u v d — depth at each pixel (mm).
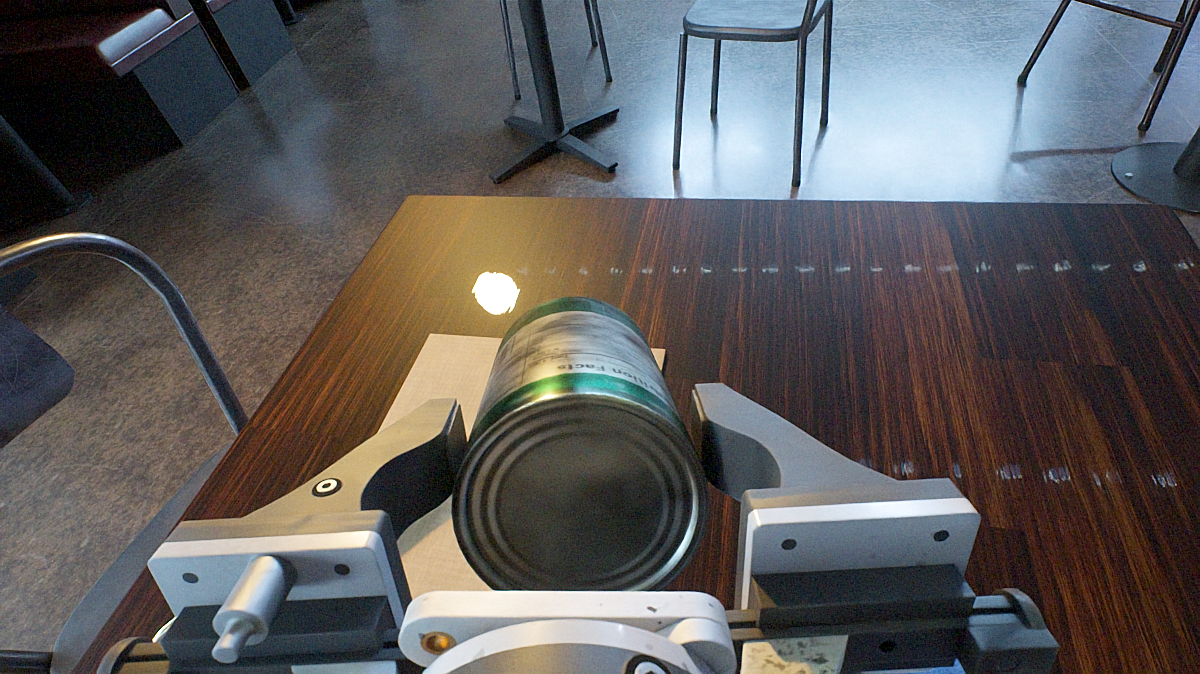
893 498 119
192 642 114
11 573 1325
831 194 1878
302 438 489
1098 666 319
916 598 114
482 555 175
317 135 2588
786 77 2426
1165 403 417
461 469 163
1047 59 2271
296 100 2865
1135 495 377
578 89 2580
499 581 176
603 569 179
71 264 2138
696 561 383
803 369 474
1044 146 1910
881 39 2550
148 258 787
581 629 91
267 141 2608
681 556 177
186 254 2092
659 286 558
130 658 119
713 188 1975
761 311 521
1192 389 421
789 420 444
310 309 1810
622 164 2140
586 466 168
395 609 125
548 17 3194
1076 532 367
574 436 165
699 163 2084
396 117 2612
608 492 171
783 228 593
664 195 1982
